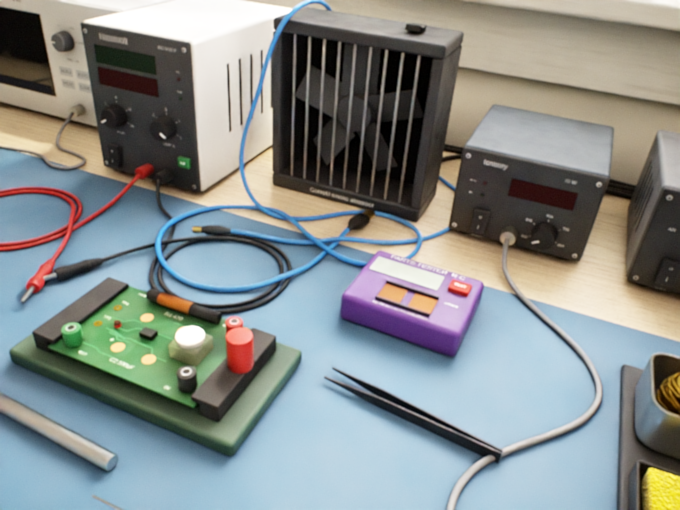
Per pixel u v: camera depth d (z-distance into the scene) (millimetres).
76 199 565
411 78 565
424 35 514
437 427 354
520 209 524
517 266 527
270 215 569
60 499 305
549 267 529
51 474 317
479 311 464
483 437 358
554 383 402
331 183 601
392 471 333
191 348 359
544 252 535
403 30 525
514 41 668
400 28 531
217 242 523
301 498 315
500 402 383
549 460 347
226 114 593
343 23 533
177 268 486
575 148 529
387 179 572
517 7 624
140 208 565
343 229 562
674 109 649
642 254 489
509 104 718
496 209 533
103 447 324
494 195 527
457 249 545
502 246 555
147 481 317
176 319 398
